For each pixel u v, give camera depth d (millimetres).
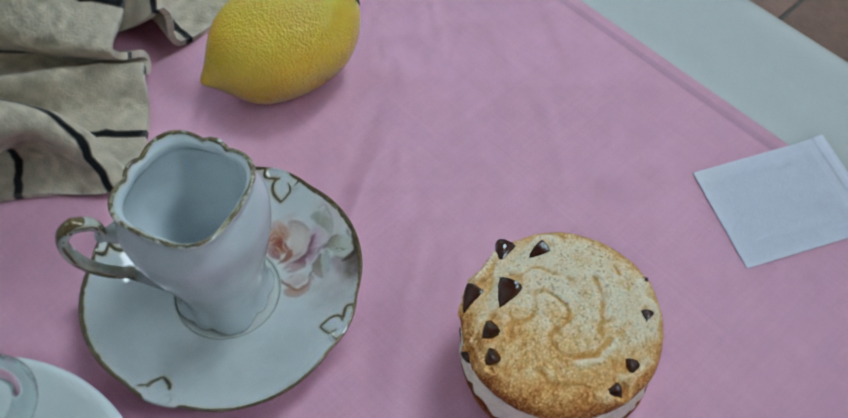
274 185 437
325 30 444
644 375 354
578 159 463
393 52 501
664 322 416
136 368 390
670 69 493
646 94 485
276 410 396
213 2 515
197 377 392
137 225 376
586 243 382
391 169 461
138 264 351
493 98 484
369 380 402
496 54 500
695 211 447
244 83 449
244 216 350
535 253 376
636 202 450
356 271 410
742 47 502
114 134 468
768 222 441
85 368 406
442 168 461
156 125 476
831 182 453
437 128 474
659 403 396
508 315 361
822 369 404
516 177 458
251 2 443
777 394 398
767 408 395
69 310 421
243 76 446
